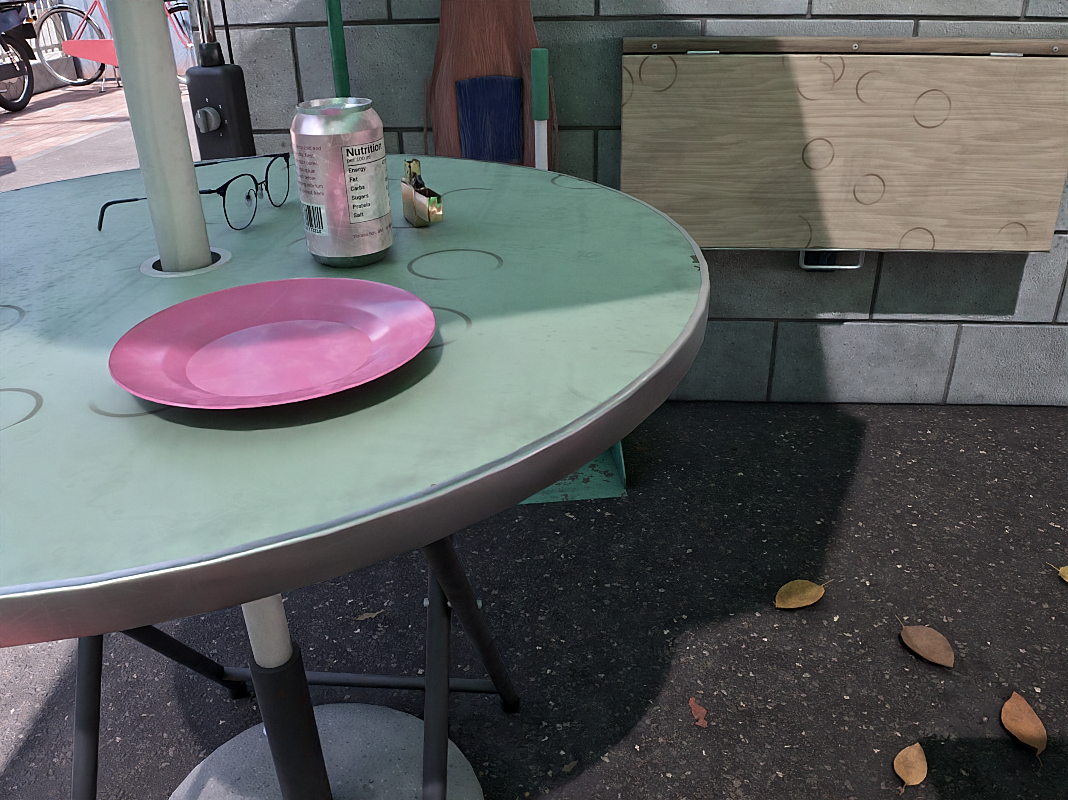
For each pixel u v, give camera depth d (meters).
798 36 1.618
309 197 0.613
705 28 1.635
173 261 0.643
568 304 0.566
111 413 0.444
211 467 0.395
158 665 1.290
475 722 1.187
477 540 1.557
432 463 0.394
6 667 1.286
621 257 0.649
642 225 0.723
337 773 1.026
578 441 0.424
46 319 0.564
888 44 1.557
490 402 0.446
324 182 0.603
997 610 1.359
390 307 0.528
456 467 0.391
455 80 1.649
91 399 0.458
